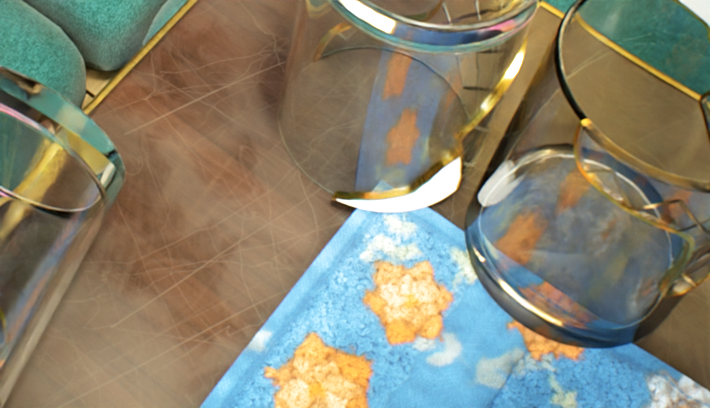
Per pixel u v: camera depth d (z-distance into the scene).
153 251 0.472
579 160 0.385
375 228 0.475
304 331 0.453
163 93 0.506
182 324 0.458
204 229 0.477
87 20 0.880
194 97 0.506
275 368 0.446
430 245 0.472
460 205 0.486
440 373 0.447
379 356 0.450
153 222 0.478
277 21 0.526
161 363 0.450
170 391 0.445
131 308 0.460
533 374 0.449
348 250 0.470
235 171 0.490
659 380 0.449
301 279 0.463
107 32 0.883
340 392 0.443
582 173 0.386
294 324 0.455
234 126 0.500
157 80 0.509
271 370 0.446
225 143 0.496
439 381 0.446
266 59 0.516
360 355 0.450
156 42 0.520
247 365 0.446
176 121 0.500
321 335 0.453
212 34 0.522
